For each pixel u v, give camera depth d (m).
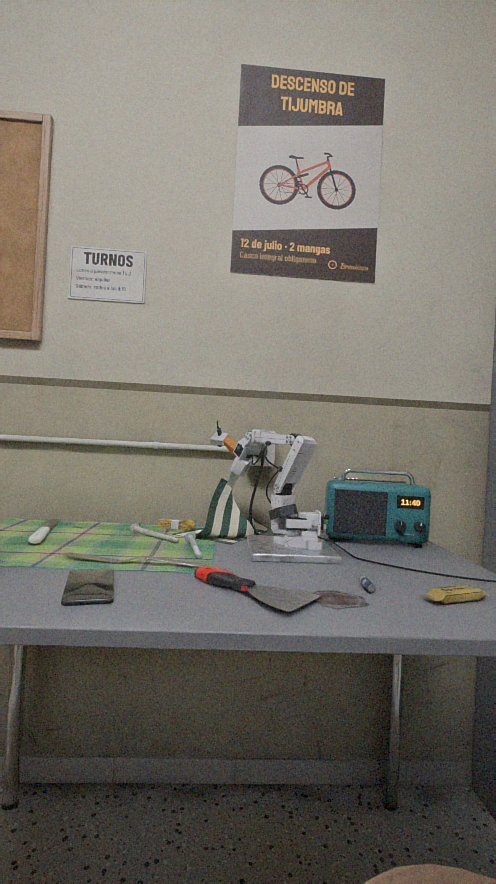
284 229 1.296
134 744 1.276
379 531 1.131
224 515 1.133
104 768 1.263
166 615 0.625
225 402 1.290
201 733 1.288
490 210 1.337
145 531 1.095
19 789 1.185
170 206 1.279
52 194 1.259
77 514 1.265
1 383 1.252
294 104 1.297
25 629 0.566
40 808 1.169
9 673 1.163
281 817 1.181
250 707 1.296
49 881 0.981
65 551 0.924
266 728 1.299
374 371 1.316
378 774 1.311
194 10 1.282
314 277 1.302
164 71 1.277
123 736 1.274
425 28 1.323
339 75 1.305
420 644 0.598
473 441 1.335
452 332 1.330
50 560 0.853
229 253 1.290
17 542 0.978
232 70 1.289
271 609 0.668
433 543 1.205
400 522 1.114
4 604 0.633
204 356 1.286
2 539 0.996
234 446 1.142
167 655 1.281
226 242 1.289
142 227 1.274
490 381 1.338
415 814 1.214
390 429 1.319
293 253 1.298
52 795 1.213
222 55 1.287
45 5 1.257
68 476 1.263
